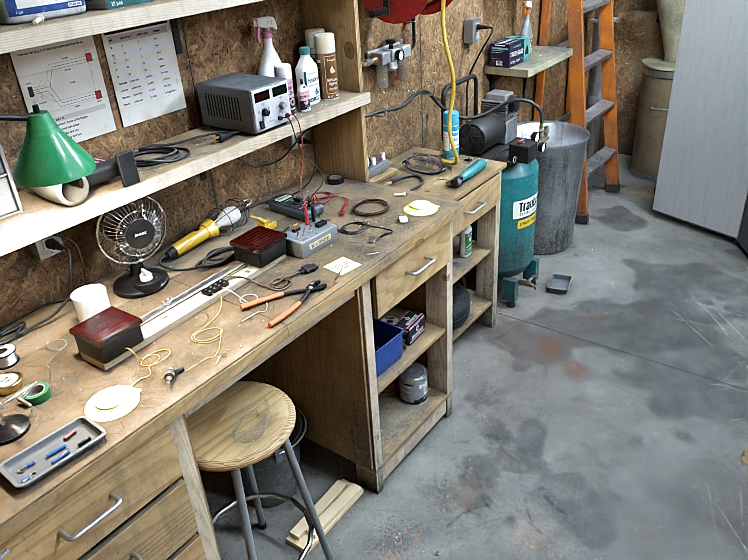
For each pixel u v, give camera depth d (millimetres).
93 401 1364
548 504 2215
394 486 2322
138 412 1355
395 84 2774
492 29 3036
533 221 3162
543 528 2133
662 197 3959
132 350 1533
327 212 2174
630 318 3132
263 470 2146
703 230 3871
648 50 4610
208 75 1995
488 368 2866
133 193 1584
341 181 2383
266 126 1871
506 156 2969
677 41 4173
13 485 1177
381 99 2722
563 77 4213
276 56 2069
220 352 1522
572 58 3674
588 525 2133
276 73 1959
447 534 2134
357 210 2141
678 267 3518
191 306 1670
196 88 1971
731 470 2295
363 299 1905
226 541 2160
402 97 2839
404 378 2459
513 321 3167
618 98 4872
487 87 3431
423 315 2360
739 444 2398
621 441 2446
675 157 3804
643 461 2355
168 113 1915
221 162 1779
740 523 2105
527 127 3770
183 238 1950
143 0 1534
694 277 3421
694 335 2986
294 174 2413
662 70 4207
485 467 2374
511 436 2501
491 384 2772
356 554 2089
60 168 1213
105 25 1401
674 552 2028
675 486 2249
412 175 2671
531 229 3169
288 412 1721
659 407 2591
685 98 3639
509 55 3244
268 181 2314
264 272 1843
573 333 3054
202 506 1570
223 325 1620
